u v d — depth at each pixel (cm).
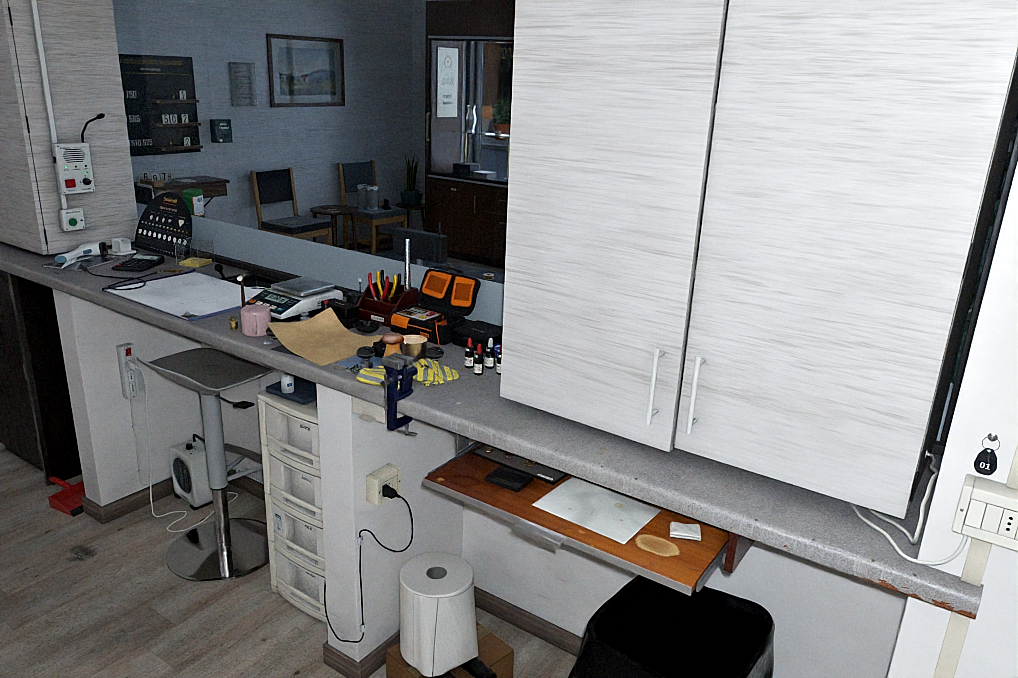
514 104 162.1
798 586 198.3
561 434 171.6
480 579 265.1
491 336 218.0
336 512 218.7
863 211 129.1
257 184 650.6
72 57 286.5
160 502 322.5
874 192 127.4
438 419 180.6
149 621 254.6
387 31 744.6
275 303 235.9
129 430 307.2
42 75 278.5
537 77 157.2
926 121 120.7
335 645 235.9
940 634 132.0
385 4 734.9
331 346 217.2
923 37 118.2
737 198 140.5
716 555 151.4
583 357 167.5
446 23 684.0
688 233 146.3
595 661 179.6
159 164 584.5
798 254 136.9
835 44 125.2
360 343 218.6
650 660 209.9
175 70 576.6
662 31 139.7
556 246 164.6
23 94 275.8
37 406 318.9
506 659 232.3
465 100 761.6
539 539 156.4
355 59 719.5
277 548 261.6
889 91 122.6
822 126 129.4
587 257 160.7
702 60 136.7
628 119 147.8
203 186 585.7
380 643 238.5
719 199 142.4
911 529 140.7
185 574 276.6
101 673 232.5
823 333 137.9
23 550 287.8
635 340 158.8
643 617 206.2
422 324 224.4
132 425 307.3
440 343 222.8
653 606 206.2
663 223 148.8
